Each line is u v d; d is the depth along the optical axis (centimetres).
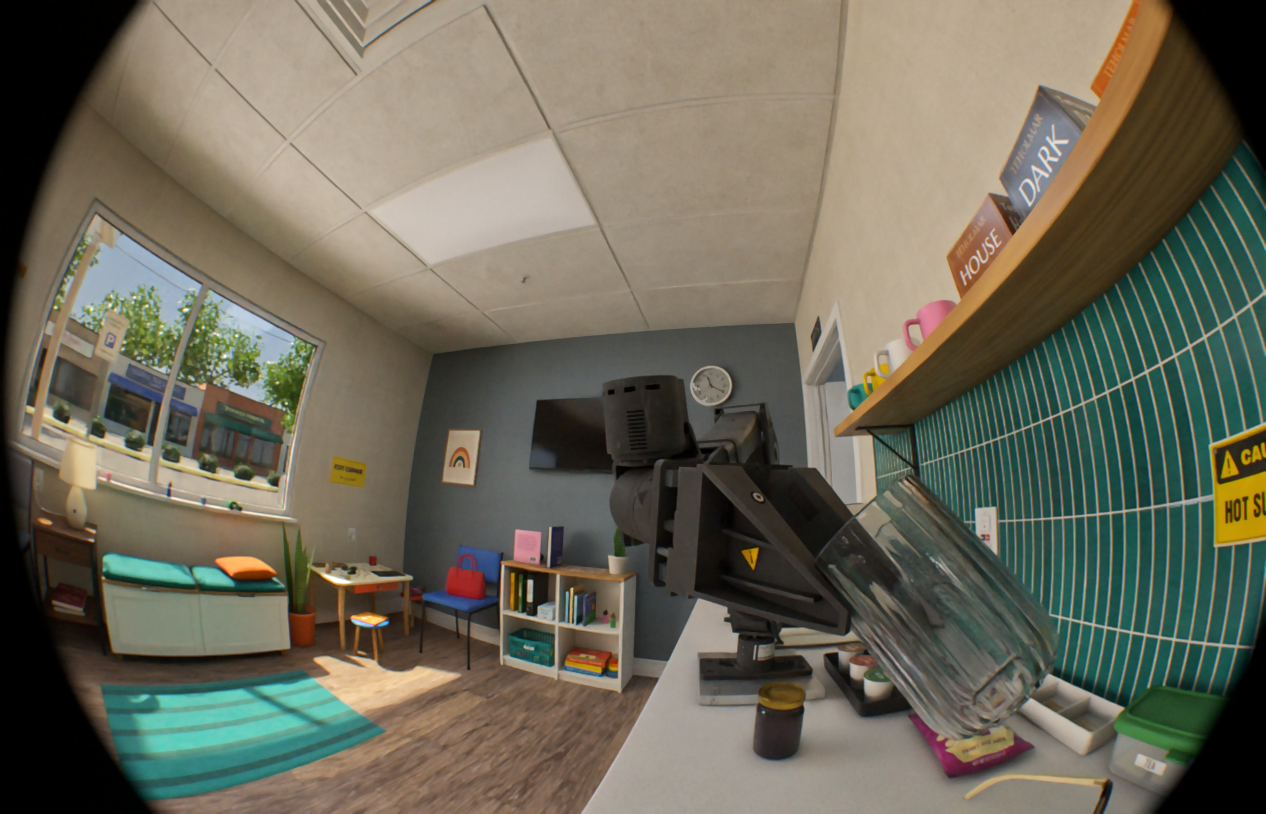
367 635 189.4
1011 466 44.1
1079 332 27.8
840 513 18.2
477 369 319.7
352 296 227.8
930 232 65.8
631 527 25.9
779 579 14.8
